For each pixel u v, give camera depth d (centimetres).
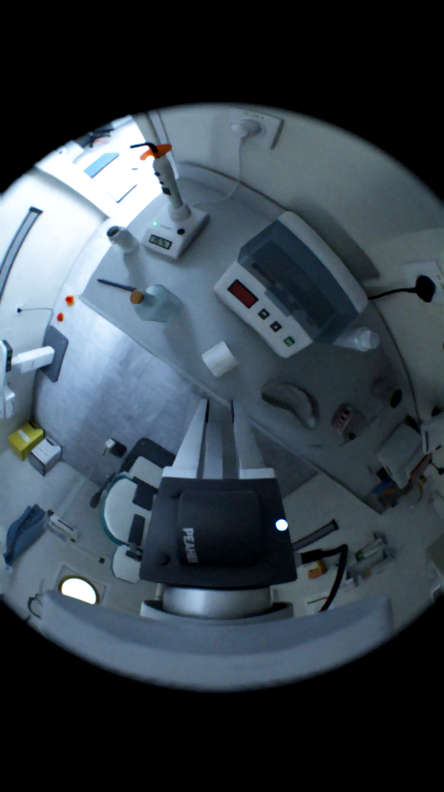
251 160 11.0
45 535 85.7
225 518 6.1
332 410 46.0
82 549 84.8
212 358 34.7
